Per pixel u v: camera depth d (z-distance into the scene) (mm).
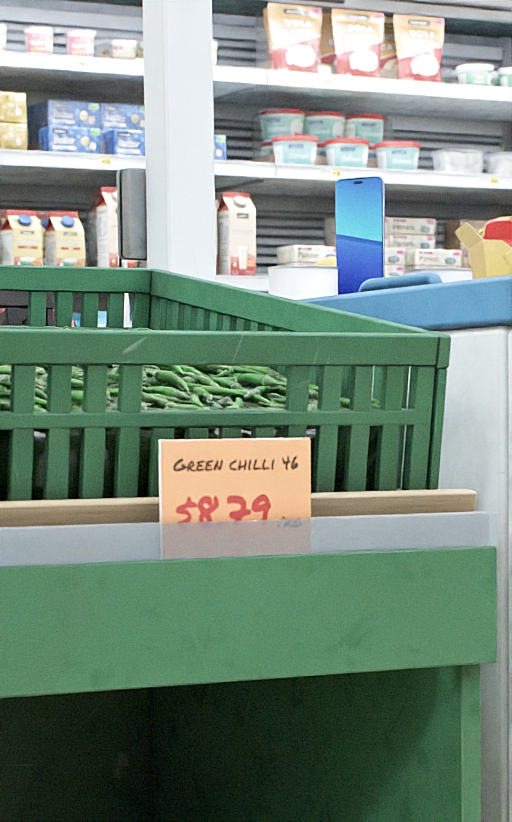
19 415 1527
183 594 1556
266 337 1602
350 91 5240
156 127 2411
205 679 1569
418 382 1673
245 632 1581
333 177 5144
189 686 2153
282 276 2625
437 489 1702
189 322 2073
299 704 1946
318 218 5595
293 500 1598
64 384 1538
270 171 5067
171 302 2119
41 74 4938
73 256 4830
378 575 1630
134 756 2245
